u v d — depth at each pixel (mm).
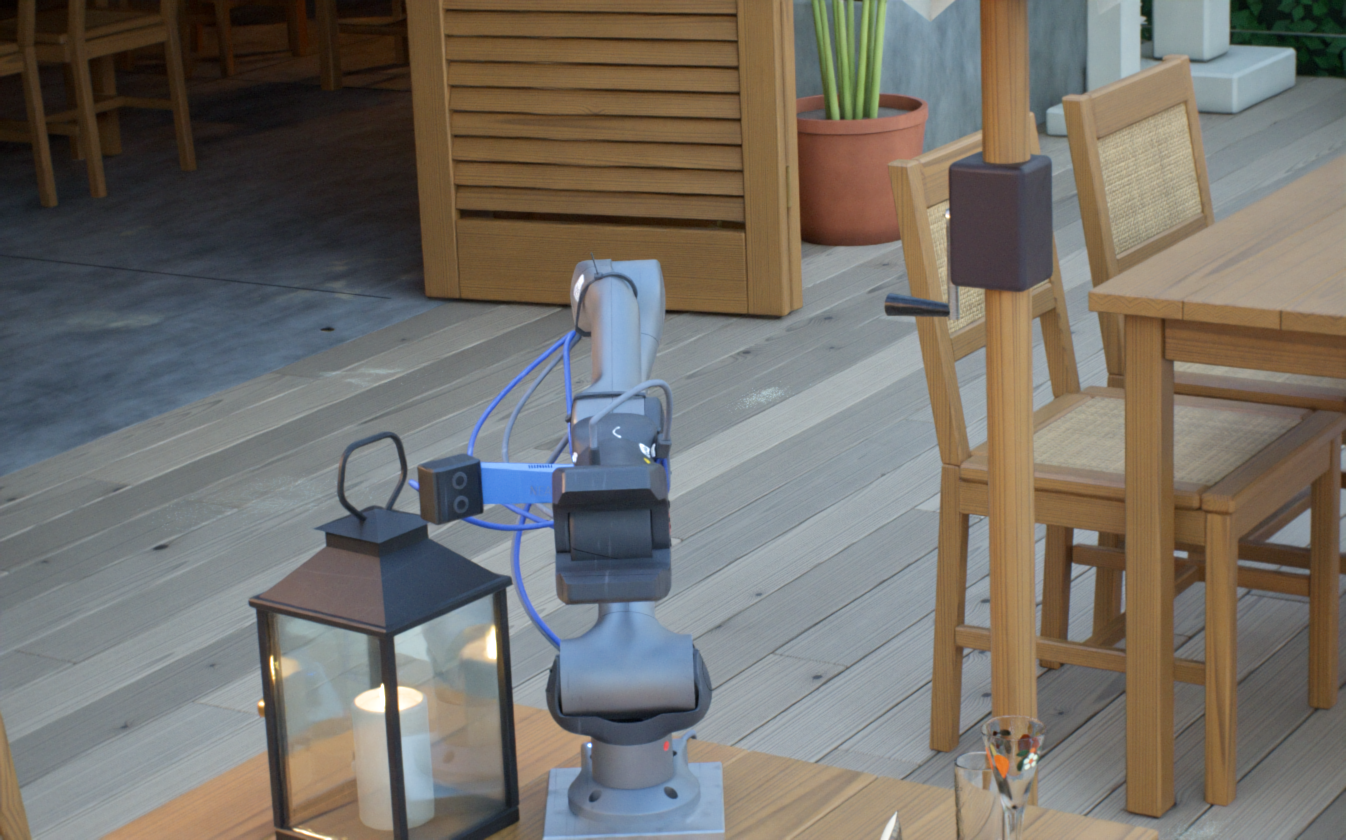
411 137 9448
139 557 5694
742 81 7004
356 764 2528
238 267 7890
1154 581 4277
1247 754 4586
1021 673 3364
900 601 5287
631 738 2503
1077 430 4619
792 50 7020
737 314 7209
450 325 7229
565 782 2591
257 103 10121
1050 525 4885
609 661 2495
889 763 4613
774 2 6929
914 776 4562
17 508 6014
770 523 5722
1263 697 4798
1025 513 3317
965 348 4532
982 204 3218
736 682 4958
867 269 7574
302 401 6658
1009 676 3365
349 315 7362
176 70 9022
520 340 7069
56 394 6800
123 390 6808
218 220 8436
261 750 4771
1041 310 4739
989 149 3216
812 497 5861
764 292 7124
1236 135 8930
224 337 7214
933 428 6259
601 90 7170
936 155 4488
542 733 2746
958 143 4551
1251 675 4889
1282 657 4957
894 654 5047
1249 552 4877
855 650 5072
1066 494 4412
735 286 7147
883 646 5084
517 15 7188
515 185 7290
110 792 4638
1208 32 9355
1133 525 4271
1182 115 5148
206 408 6639
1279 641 5026
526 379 6749
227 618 5355
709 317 7194
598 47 7131
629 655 2496
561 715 2505
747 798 2589
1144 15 10232
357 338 7152
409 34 7276
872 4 7818
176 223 8423
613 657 2496
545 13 7164
